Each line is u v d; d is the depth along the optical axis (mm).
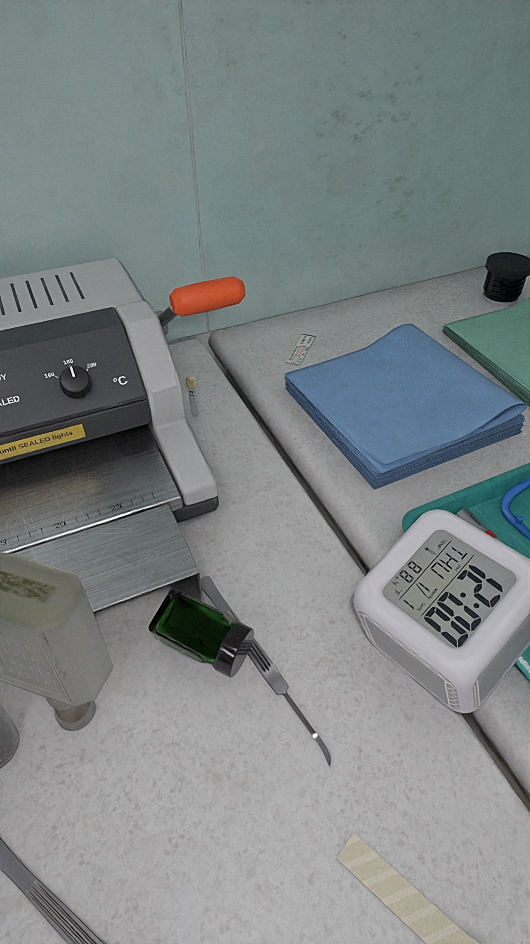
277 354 797
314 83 683
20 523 520
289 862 376
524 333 798
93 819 395
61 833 389
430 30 701
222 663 442
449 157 820
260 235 776
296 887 367
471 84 765
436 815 395
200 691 458
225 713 445
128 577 477
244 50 633
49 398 538
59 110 598
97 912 359
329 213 797
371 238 851
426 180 828
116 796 405
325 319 862
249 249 782
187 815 396
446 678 384
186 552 495
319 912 358
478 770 415
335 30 657
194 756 423
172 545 500
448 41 718
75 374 529
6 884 370
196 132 664
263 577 534
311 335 828
